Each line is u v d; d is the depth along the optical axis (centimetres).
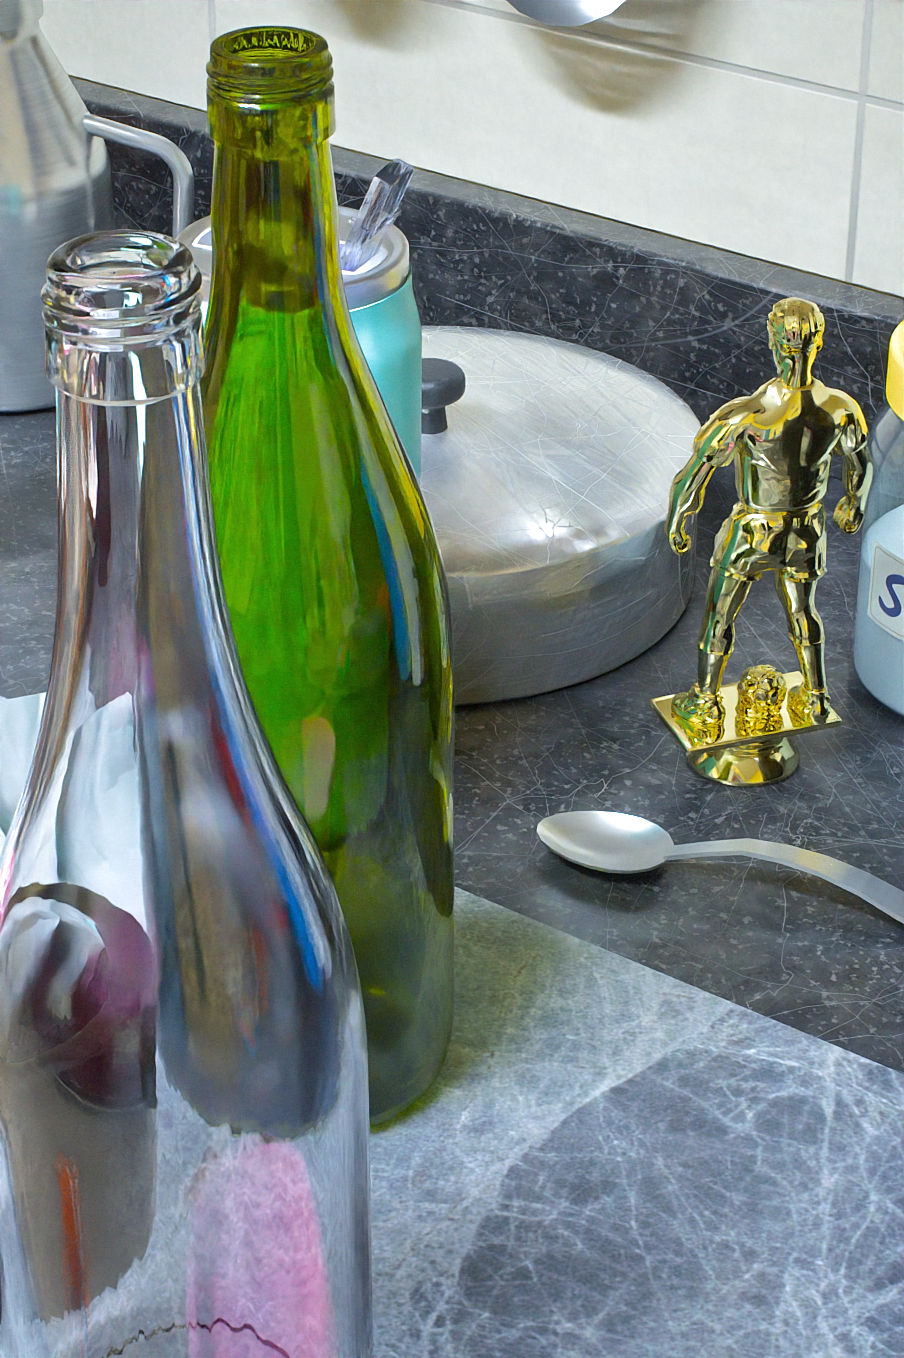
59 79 107.5
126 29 120.7
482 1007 79.3
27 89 106.2
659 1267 70.5
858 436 84.4
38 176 106.5
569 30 107.3
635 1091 76.2
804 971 80.8
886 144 101.3
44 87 106.7
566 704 93.0
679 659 95.4
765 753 89.0
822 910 83.3
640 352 109.2
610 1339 68.4
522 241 110.3
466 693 92.5
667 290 107.2
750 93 103.8
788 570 85.9
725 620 86.7
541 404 99.3
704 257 106.6
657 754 90.5
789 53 102.1
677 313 107.4
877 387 103.5
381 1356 67.9
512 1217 72.0
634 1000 79.6
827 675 94.6
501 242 110.9
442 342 103.8
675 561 95.5
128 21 120.4
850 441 84.5
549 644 92.4
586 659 93.5
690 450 96.9
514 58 109.4
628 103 107.1
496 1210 72.3
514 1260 70.7
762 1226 71.7
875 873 84.9
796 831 86.8
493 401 99.4
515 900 83.8
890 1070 77.0
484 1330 68.6
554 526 91.9
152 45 120.2
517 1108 75.6
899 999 79.7
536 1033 78.3
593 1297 69.6
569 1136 74.7
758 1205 72.4
